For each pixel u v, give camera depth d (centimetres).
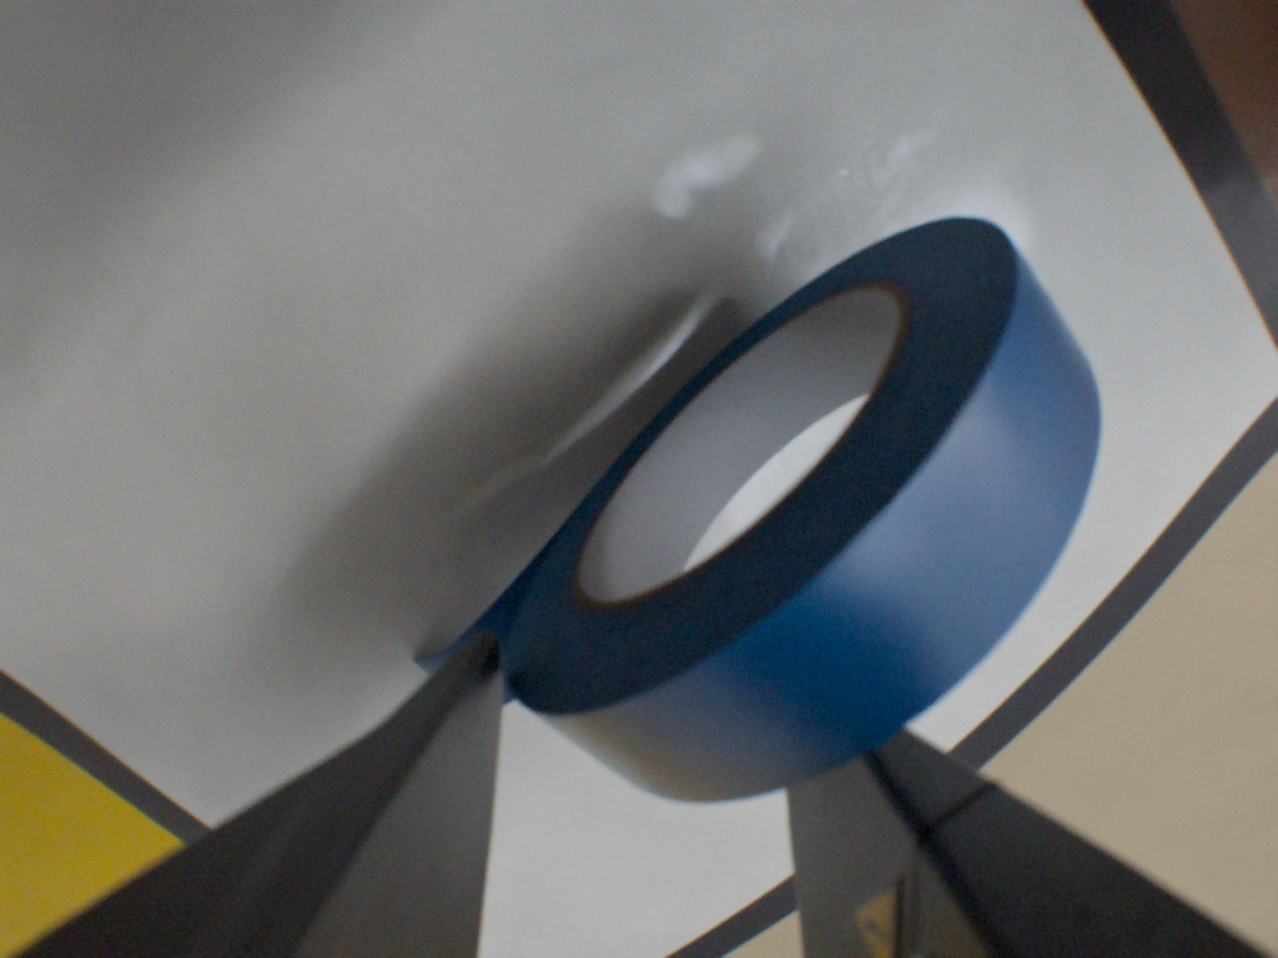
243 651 15.1
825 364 11.3
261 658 15.2
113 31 10.5
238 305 12.6
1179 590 16.5
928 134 12.4
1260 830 20.9
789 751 5.9
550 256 12.8
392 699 15.8
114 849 17.3
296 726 15.9
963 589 5.2
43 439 13.0
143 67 10.7
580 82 11.8
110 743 15.9
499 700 9.0
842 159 12.5
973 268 6.7
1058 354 5.8
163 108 11.0
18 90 10.7
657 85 11.9
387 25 11.0
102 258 11.9
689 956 19.7
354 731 16.0
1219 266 13.5
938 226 8.6
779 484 14.6
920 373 6.0
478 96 11.7
